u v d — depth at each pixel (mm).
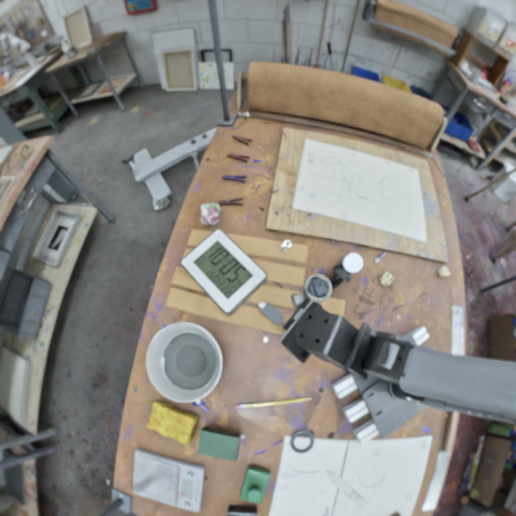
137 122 2043
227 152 717
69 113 2274
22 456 771
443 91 1624
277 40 1680
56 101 2051
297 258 592
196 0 1314
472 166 1866
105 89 1981
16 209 803
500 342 1159
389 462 419
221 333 534
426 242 593
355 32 1420
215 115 2017
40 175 901
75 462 1047
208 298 561
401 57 1493
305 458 436
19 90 1379
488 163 1911
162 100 2163
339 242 606
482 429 1065
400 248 587
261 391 491
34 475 811
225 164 699
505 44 733
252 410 477
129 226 1617
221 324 541
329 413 470
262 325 539
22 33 1140
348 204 632
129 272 1497
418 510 356
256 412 475
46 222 1421
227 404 481
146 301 1432
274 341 527
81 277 1489
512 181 1473
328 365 507
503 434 896
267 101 732
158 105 2131
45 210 1457
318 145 710
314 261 590
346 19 1323
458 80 1215
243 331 535
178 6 1365
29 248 1365
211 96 2143
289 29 1387
